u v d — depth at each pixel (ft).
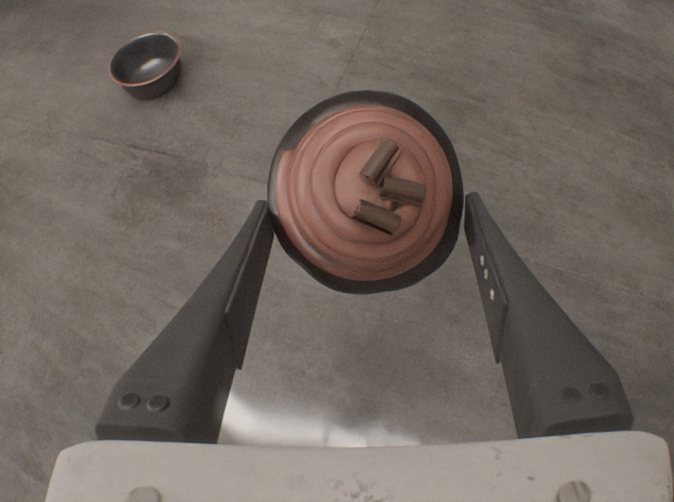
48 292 1.349
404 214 0.511
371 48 1.653
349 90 1.580
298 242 0.581
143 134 1.551
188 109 1.581
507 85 1.573
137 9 1.815
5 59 1.784
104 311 1.321
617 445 0.259
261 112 1.560
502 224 1.375
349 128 0.523
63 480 0.275
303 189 0.536
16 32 1.857
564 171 1.436
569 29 1.686
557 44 1.651
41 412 1.210
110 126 1.574
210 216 1.421
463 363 1.230
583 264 1.317
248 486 0.262
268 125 1.538
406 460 0.269
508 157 1.461
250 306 0.500
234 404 1.213
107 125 1.577
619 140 1.478
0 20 1.930
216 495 0.258
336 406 1.203
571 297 1.282
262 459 0.277
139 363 0.375
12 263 1.392
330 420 1.190
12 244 1.418
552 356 0.346
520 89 1.565
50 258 1.392
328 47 1.662
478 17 1.708
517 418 0.369
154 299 1.330
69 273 1.370
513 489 0.245
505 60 1.618
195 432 0.343
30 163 1.538
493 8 1.729
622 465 0.246
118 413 0.332
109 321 1.309
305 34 1.692
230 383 0.435
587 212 1.379
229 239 1.390
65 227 1.431
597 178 1.423
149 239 1.401
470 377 1.215
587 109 1.529
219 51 1.680
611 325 1.244
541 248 1.342
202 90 1.610
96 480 0.270
